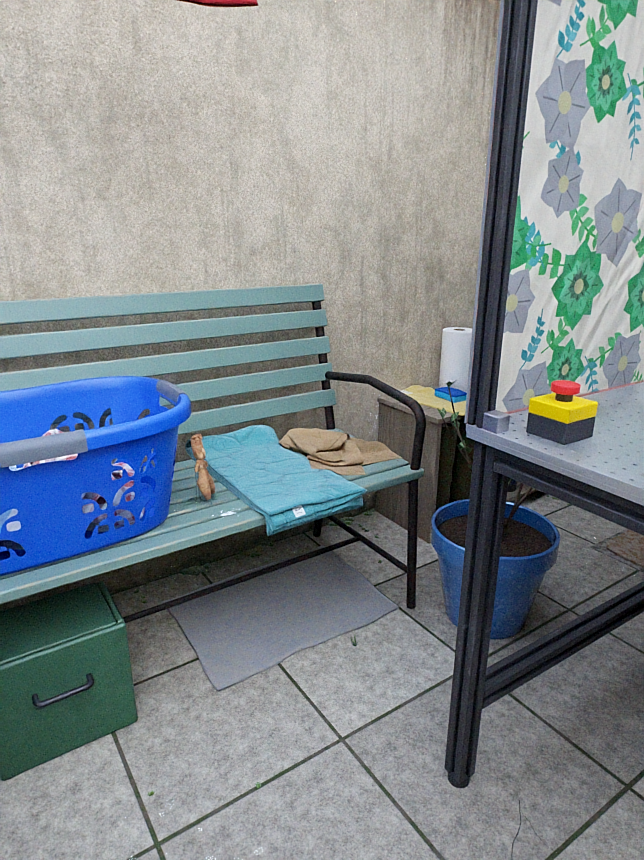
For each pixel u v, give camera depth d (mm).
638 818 1064
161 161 1467
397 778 1140
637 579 1795
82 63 1316
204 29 1440
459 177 2029
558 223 900
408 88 1815
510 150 765
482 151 2056
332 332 1905
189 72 1447
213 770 1156
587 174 905
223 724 1263
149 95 1411
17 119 1276
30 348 1332
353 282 1898
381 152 1823
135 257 1494
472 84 1951
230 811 1074
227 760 1177
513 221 804
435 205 2003
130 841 1021
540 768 1163
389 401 2020
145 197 1468
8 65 1242
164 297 1493
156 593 1717
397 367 2108
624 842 1022
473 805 1087
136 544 1148
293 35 1568
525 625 1584
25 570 1066
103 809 1077
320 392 1773
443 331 2084
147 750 1199
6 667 1070
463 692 1048
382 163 1836
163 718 1278
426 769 1160
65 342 1372
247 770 1156
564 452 796
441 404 1972
